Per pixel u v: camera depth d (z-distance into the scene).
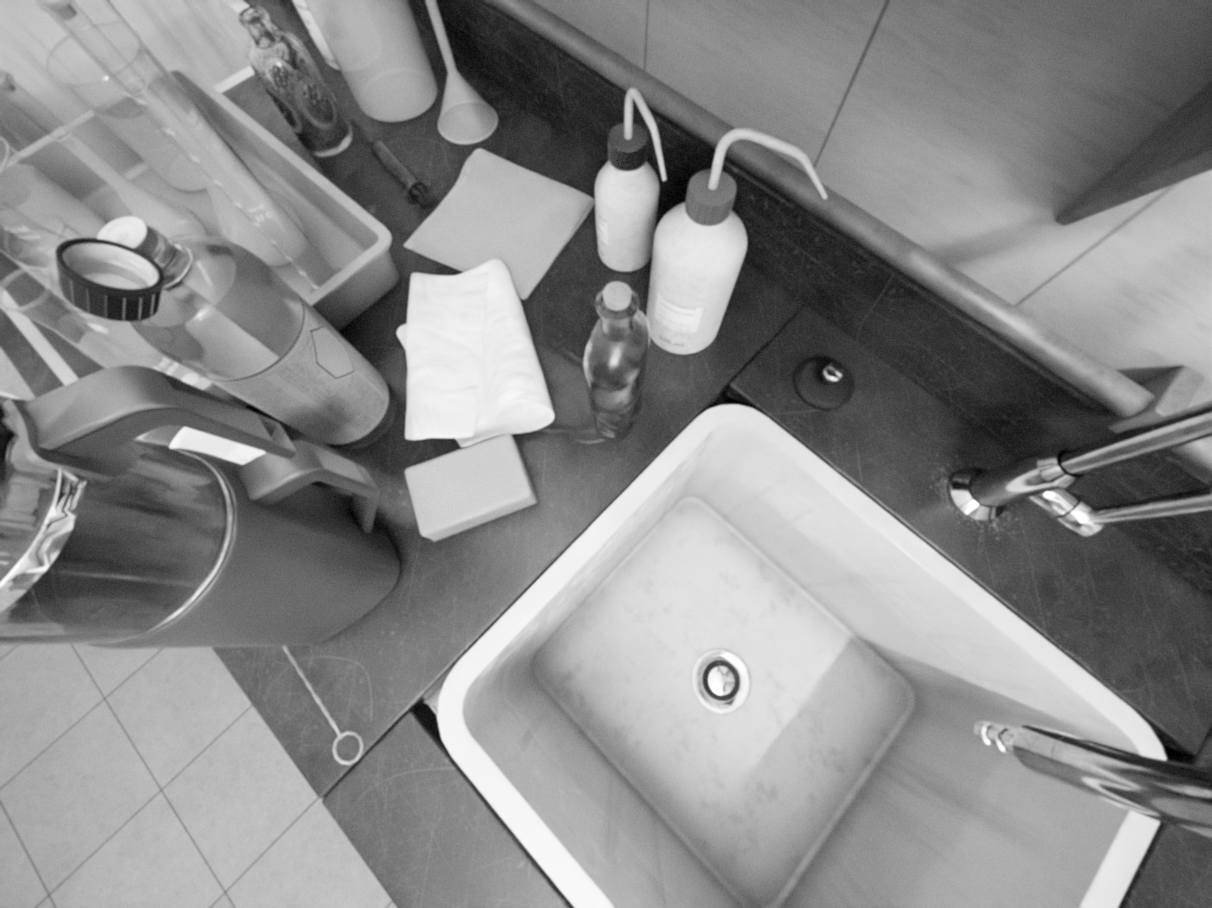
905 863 0.457
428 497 0.388
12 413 0.163
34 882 1.063
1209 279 0.268
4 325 0.480
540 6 0.434
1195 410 0.249
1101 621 0.382
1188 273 0.273
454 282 0.475
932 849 0.445
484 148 0.554
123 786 1.123
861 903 0.463
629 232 0.442
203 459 0.250
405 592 0.393
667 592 0.661
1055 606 0.386
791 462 0.433
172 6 0.806
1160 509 0.298
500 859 0.334
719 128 0.384
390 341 0.471
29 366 0.465
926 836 0.461
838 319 0.461
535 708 0.531
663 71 0.426
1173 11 0.213
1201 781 0.133
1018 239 0.322
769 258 0.468
